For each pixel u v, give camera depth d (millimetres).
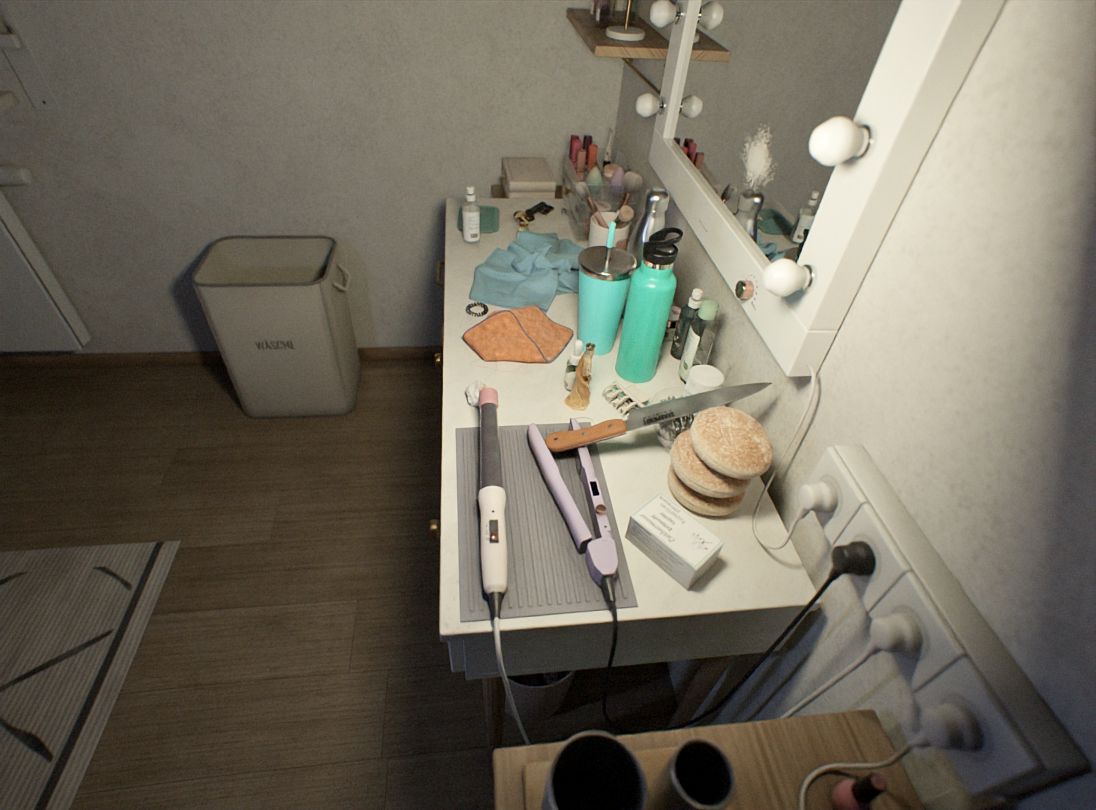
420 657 1422
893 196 604
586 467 840
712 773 521
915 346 602
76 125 1591
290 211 1814
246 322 1712
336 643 1435
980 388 527
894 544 587
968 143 532
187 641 1416
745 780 592
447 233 1408
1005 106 497
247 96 1585
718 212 959
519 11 1520
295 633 1446
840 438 731
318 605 1504
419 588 1556
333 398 1950
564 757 515
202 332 2076
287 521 1684
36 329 1874
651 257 884
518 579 739
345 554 1617
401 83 1605
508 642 727
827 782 595
